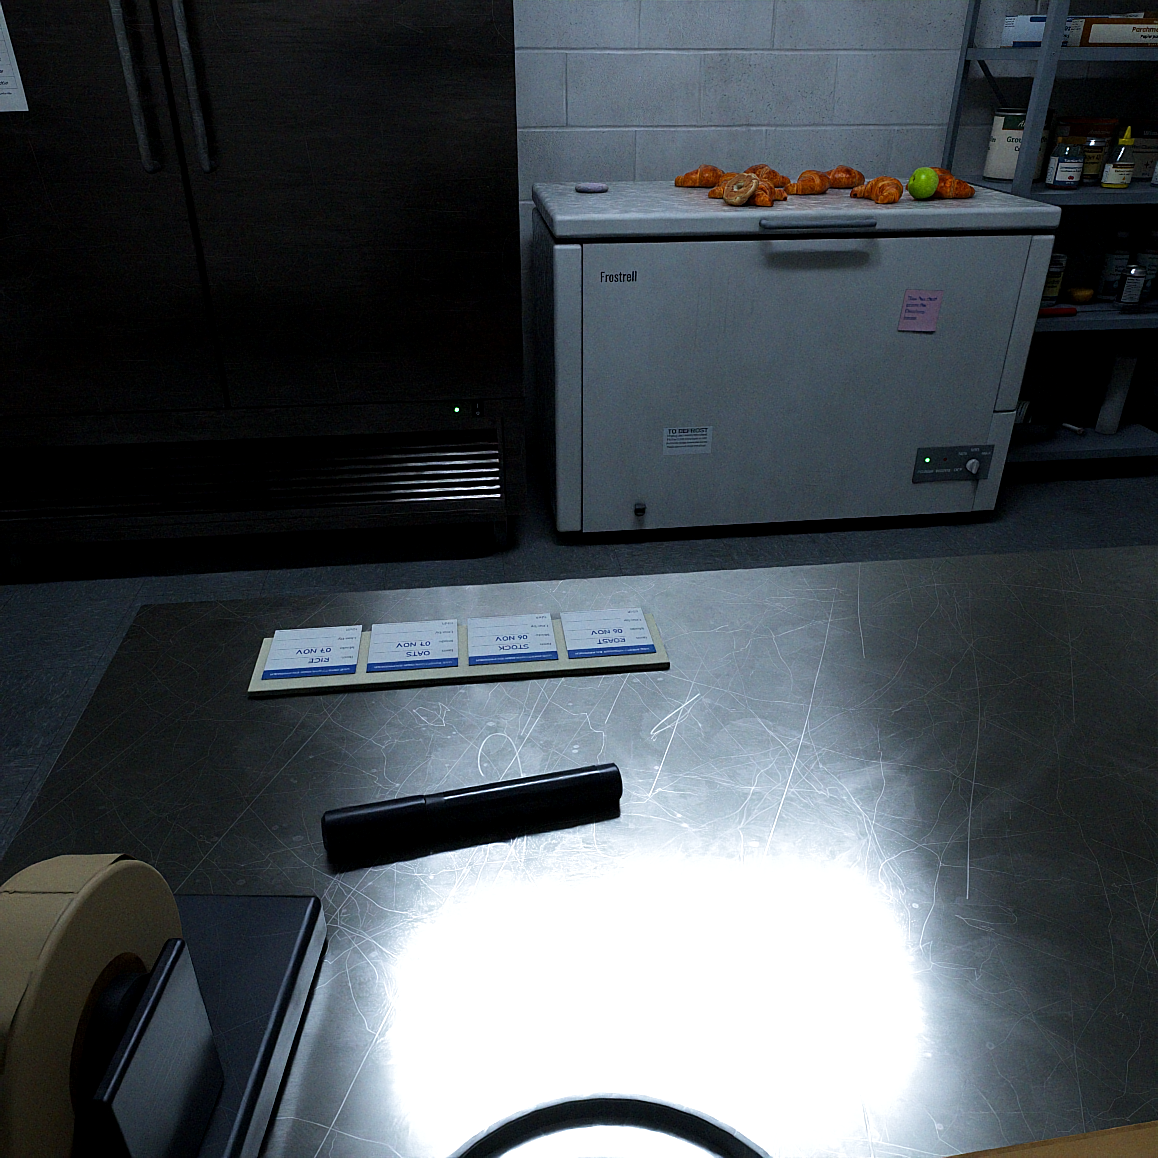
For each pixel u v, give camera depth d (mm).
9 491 2271
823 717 495
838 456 2560
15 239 1966
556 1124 195
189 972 269
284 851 411
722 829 423
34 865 250
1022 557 655
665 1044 331
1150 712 500
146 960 269
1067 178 2577
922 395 2505
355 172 1986
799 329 2376
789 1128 306
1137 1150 265
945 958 363
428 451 2362
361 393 2211
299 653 538
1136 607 595
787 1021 339
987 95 2903
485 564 2517
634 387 2395
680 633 567
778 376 2429
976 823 427
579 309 2284
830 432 2523
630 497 2541
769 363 2409
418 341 2170
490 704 505
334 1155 298
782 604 597
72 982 230
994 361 2484
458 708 501
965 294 2387
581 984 353
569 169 2854
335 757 467
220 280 2054
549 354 2469
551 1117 195
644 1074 322
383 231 2048
